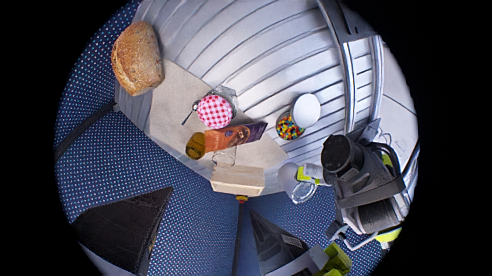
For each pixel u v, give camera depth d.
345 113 0.200
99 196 0.138
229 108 0.171
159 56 0.142
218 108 0.172
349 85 0.129
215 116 0.185
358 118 0.195
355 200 0.059
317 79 0.169
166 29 0.106
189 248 0.333
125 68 0.099
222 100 0.160
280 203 0.622
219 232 0.522
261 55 0.169
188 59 0.175
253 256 0.449
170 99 0.256
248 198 0.823
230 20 0.107
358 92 0.142
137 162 0.323
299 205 0.526
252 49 0.154
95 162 0.158
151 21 0.076
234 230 0.626
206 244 0.413
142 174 0.327
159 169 0.406
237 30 0.124
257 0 0.065
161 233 0.280
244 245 0.542
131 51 0.082
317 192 0.496
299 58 0.153
